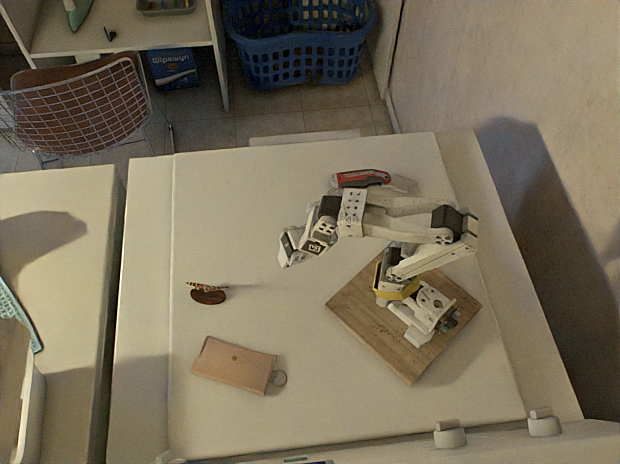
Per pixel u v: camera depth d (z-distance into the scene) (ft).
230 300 2.710
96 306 2.760
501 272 2.876
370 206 2.037
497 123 4.238
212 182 3.113
